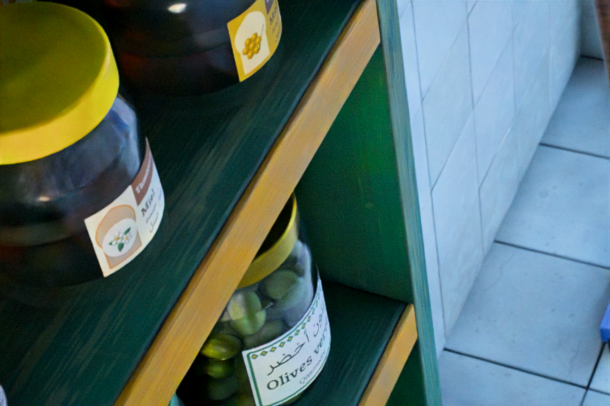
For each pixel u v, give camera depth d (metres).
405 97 0.731
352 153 0.750
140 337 0.547
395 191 0.758
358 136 0.738
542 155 2.253
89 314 0.557
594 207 2.173
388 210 0.772
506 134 2.085
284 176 0.615
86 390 0.534
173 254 0.572
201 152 0.607
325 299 0.832
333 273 0.833
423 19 1.652
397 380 0.887
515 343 2.030
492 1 1.875
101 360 0.542
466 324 2.060
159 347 0.545
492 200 2.093
